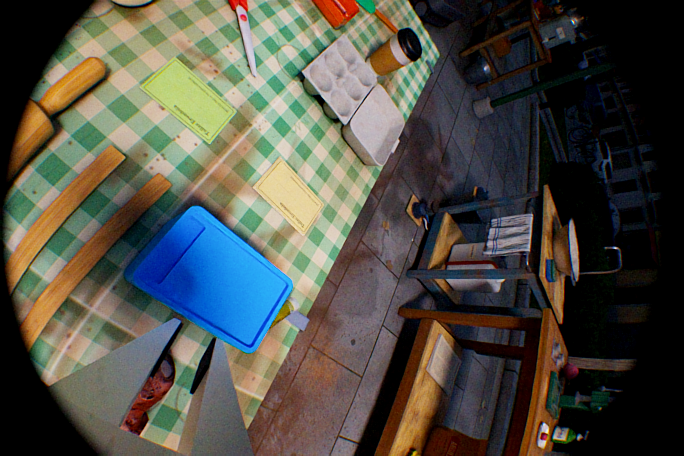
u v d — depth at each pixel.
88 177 0.253
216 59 0.364
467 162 2.635
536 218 1.440
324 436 1.246
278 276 0.284
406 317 1.668
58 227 0.233
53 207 0.231
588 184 4.165
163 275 0.226
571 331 3.067
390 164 1.817
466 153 2.647
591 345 2.898
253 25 0.408
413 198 1.912
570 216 4.069
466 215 2.082
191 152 0.332
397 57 0.522
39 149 0.230
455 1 2.359
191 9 0.345
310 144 0.456
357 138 0.480
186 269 0.231
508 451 0.910
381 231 1.679
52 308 0.221
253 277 0.269
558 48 7.094
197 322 0.226
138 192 0.283
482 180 2.835
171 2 0.327
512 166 3.651
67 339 0.231
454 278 1.573
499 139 3.421
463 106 2.766
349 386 1.380
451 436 1.296
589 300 3.220
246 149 0.381
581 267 3.486
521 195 1.593
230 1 0.378
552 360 1.067
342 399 1.341
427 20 2.412
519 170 3.871
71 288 0.234
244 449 0.086
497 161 3.244
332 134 0.491
